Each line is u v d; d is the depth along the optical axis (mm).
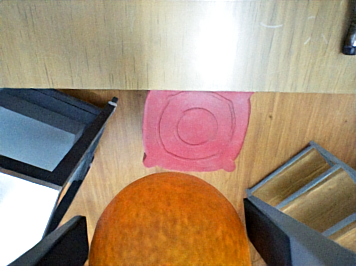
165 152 620
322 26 245
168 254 63
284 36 247
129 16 231
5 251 488
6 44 235
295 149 1197
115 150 1140
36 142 747
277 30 244
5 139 737
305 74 267
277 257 63
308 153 1144
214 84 266
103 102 1029
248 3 231
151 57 249
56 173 464
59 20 229
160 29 237
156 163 635
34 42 236
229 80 265
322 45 254
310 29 246
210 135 607
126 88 263
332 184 982
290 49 254
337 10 239
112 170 1191
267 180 1222
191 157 634
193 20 235
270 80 268
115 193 1257
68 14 227
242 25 240
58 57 244
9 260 501
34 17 226
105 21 231
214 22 237
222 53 252
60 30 233
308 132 1156
